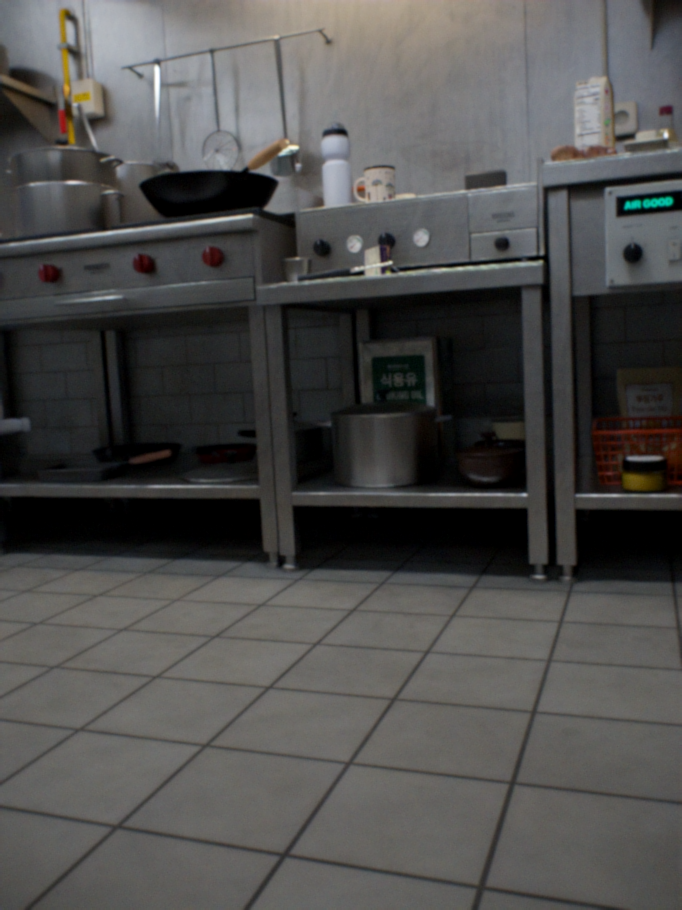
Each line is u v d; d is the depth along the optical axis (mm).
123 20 2759
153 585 1933
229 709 1217
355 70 2520
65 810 958
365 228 2023
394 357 2257
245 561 2121
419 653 1406
